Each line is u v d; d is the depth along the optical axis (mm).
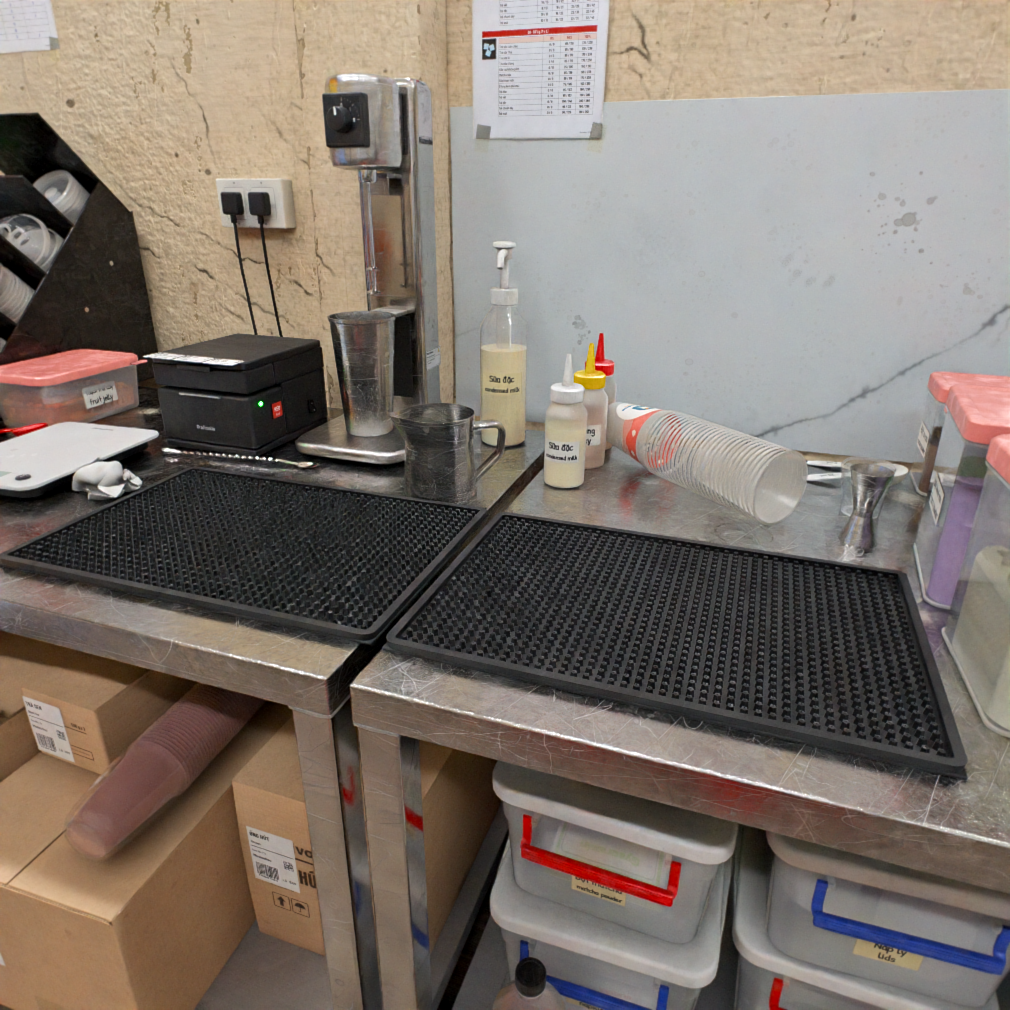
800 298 1114
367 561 770
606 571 745
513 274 1250
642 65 1073
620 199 1148
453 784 1043
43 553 786
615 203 1152
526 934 905
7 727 1038
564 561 770
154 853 896
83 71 1387
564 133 1137
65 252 1318
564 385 945
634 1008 867
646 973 862
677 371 1218
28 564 748
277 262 1400
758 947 874
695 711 545
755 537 844
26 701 1008
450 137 1204
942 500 697
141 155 1412
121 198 1464
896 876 749
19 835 920
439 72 1136
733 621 671
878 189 1028
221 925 1019
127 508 890
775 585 721
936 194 1008
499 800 1305
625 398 1265
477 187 1215
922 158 998
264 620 667
